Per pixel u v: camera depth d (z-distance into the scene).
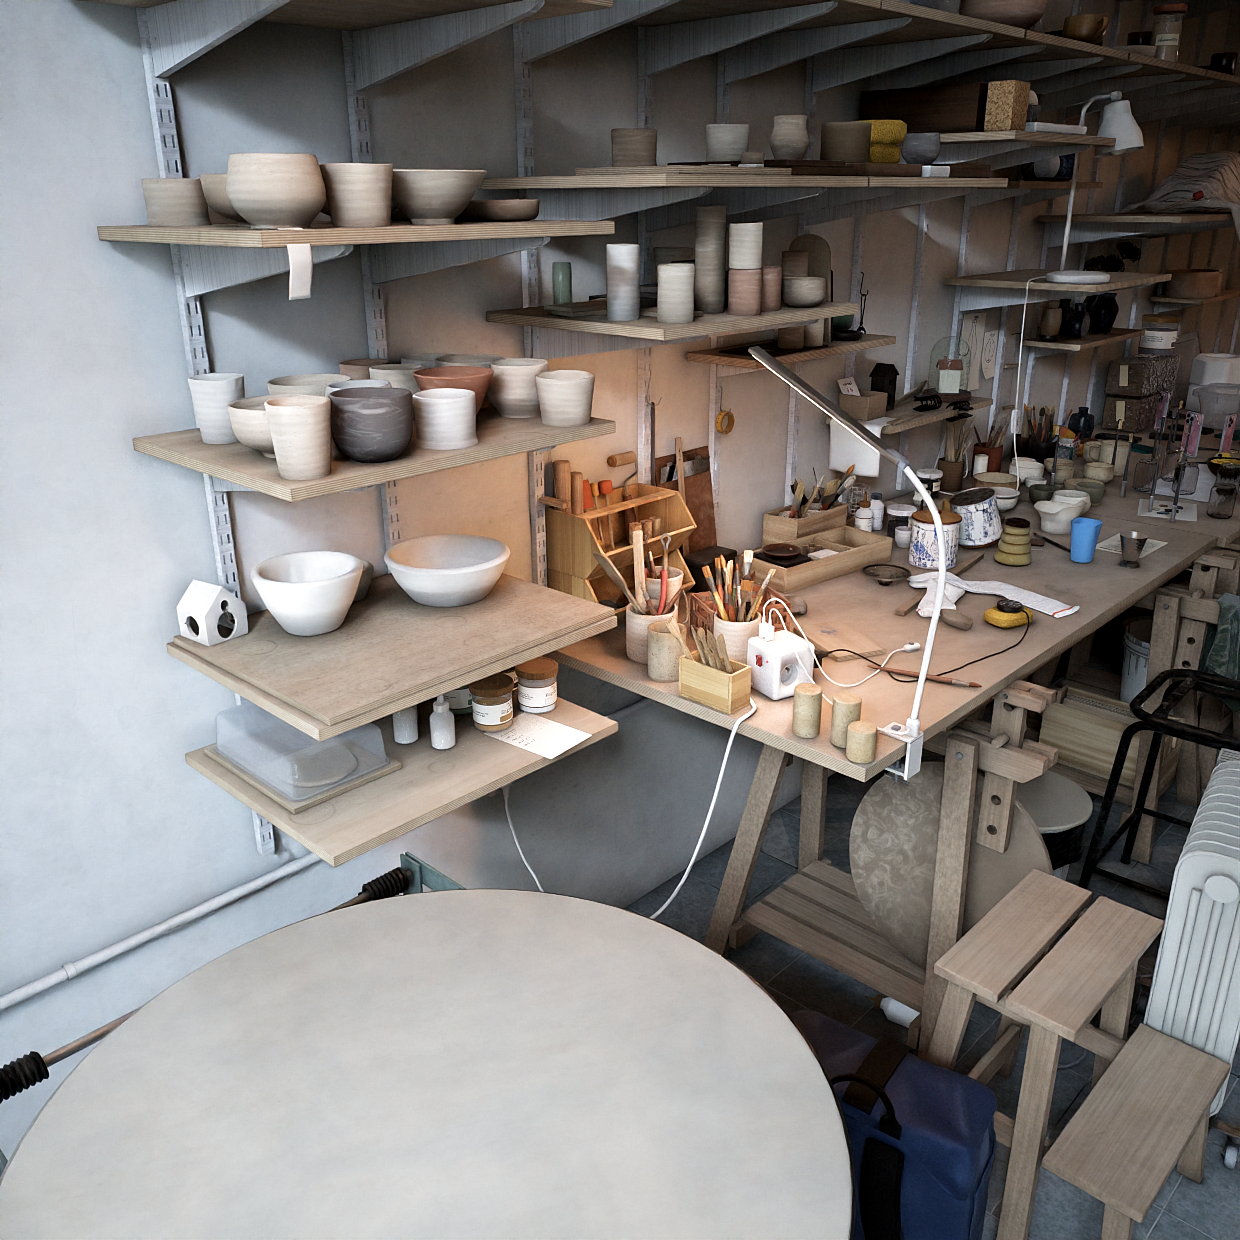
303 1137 1.054
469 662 1.589
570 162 2.067
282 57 1.624
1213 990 1.946
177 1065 1.143
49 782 1.637
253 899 1.955
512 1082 1.117
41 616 1.570
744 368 2.453
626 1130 1.059
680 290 1.763
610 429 1.674
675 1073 1.127
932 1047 1.870
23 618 1.552
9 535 1.512
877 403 2.836
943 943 2.170
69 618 1.599
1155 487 3.071
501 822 2.377
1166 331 4.159
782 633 2.005
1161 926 1.909
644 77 2.128
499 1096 1.100
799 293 1.987
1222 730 3.526
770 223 2.541
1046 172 3.153
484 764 1.726
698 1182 1.002
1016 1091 2.208
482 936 1.339
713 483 2.599
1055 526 2.900
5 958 1.654
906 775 1.823
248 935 1.967
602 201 1.873
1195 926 1.930
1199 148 4.375
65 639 1.602
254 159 1.211
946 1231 1.541
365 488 1.397
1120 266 3.805
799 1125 1.063
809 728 1.815
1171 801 3.256
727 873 2.527
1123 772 3.074
